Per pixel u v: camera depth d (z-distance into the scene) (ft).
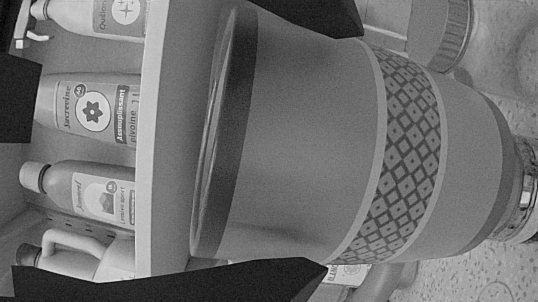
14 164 1.880
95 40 1.775
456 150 0.323
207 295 0.233
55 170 1.463
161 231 1.275
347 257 0.353
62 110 1.335
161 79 1.008
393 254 0.361
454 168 0.322
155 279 0.250
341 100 0.293
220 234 0.300
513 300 0.776
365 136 0.294
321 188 0.290
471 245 0.387
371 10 1.660
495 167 0.343
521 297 0.745
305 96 0.284
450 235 0.355
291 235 0.310
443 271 1.246
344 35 0.304
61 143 1.961
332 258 0.352
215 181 0.272
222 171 0.270
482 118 0.354
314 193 0.291
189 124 1.476
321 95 0.288
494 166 0.342
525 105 0.896
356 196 0.299
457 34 0.721
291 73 0.286
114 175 1.453
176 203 1.460
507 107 0.999
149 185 1.092
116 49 1.786
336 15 0.260
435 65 0.804
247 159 0.272
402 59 0.364
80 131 1.371
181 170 1.464
